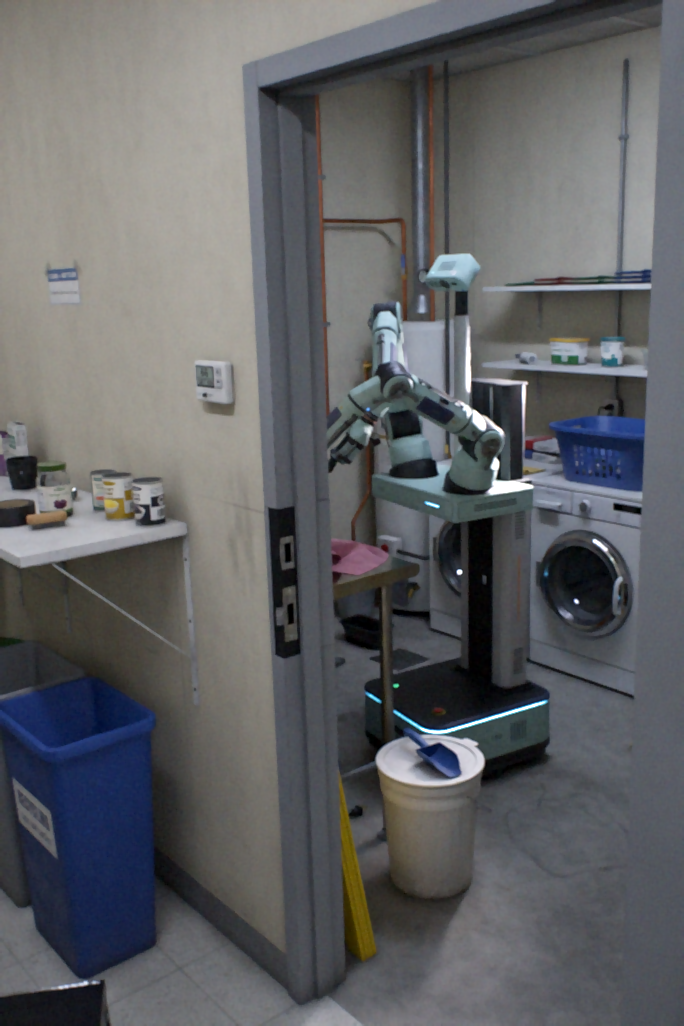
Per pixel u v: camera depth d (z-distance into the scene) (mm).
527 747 3488
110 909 2523
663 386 1275
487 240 5035
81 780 2392
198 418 2324
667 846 1380
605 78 4361
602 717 3916
